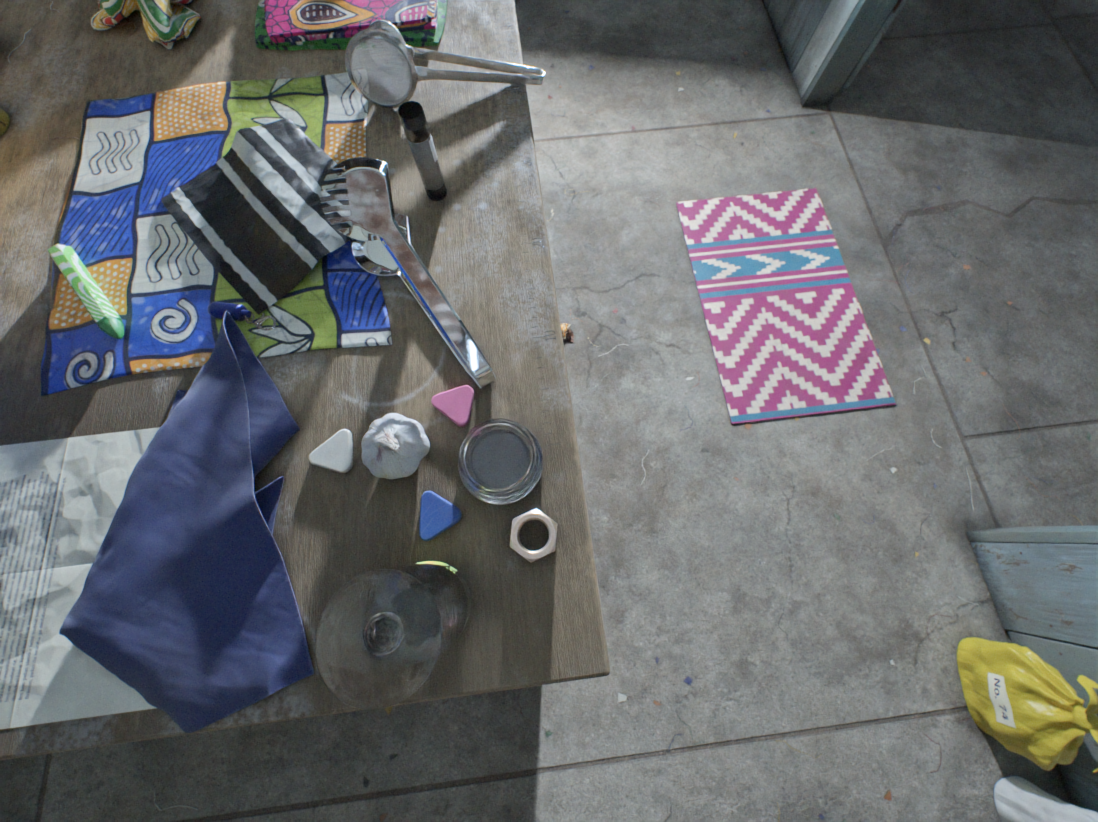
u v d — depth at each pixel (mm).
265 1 486
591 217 1457
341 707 302
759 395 1269
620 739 1028
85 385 370
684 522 1171
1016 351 1315
